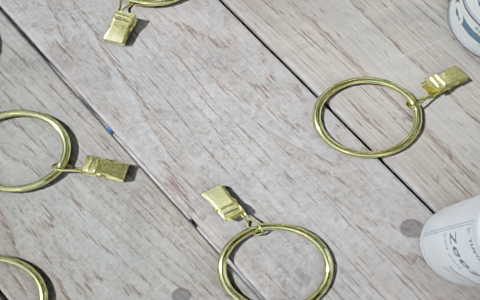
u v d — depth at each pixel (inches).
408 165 16.53
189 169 16.55
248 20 17.63
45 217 16.25
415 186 16.40
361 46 17.39
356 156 16.46
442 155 16.59
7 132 16.84
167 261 15.94
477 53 17.16
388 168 16.88
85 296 15.74
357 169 16.51
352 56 17.32
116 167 16.23
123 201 16.34
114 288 15.78
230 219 16.18
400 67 17.23
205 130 16.81
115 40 17.19
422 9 17.67
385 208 16.25
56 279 15.85
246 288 15.77
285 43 17.43
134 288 15.78
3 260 15.76
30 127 16.87
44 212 16.28
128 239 16.09
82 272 15.89
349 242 16.03
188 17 17.66
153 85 17.15
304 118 16.88
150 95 17.08
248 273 15.86
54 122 16.63
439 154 16.60
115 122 16.89
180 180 16.47
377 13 17.64
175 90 17.11
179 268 15.90
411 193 16.36
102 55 17.38
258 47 17.41
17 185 16.27
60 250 16.03
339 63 17.27
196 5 17.75
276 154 16.63
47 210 16.30
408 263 15.89
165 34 17.53
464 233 12.67
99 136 16.79
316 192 16.36
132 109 16.98
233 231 16.12
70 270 15.90
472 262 12.77
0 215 16.27
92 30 17.58
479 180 16.41
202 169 16.54
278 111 16.93
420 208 16.24
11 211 16.30
